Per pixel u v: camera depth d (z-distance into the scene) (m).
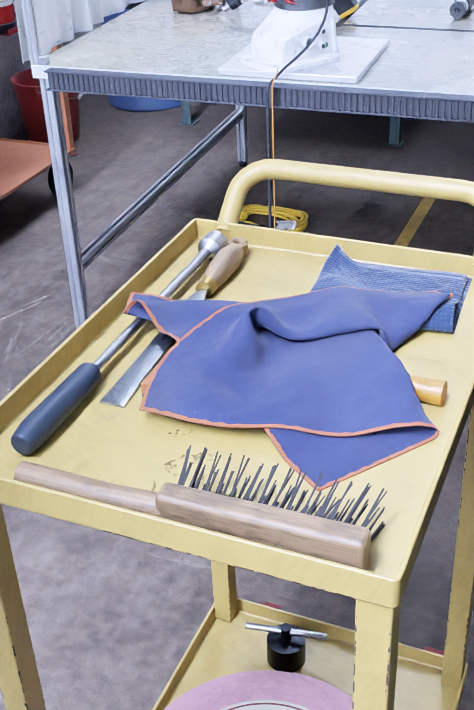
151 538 0.751
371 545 0.740
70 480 0.775
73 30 2.425
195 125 3.978
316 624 1.486
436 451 0.833
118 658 1.674
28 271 2.928
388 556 0.729
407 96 1.917
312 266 1.133
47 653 1.690
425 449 0.836
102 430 0.878
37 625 1.745
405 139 3.744
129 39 2.356
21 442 0.838
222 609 1.511
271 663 1.440
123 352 0.989
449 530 1.909
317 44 2.063
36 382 0.924
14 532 1.955
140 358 0.966
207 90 2.060
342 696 1.327
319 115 4.021
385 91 1.945
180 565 1.857
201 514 0.731
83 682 1.635
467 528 1.242
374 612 0.703
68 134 3.286
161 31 2.409
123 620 1.747
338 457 0.829
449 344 0.977
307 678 1.355
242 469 0.765
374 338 0.934
